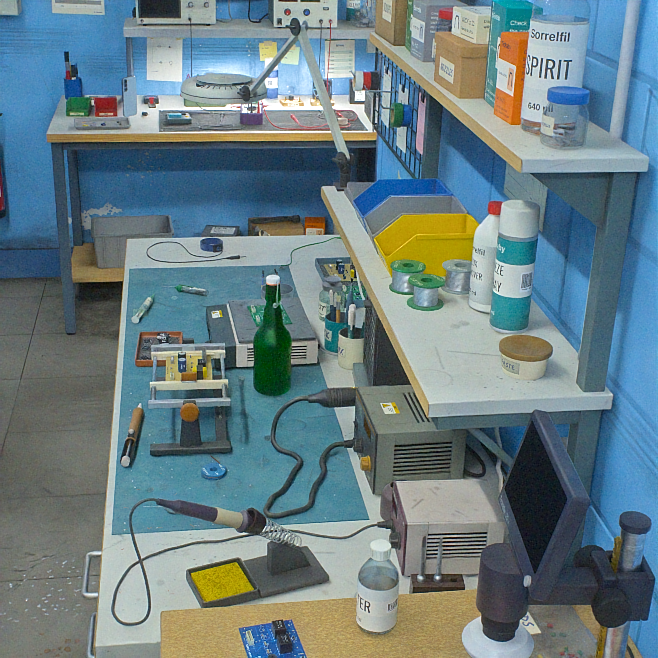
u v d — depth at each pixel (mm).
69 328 4245
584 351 1400
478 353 1511
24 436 3515
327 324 2316
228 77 2620
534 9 1432
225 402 1898
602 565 1086
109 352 4127
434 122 2201
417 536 1571
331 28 4316
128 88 4143
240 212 4847
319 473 1867
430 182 2064
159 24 4278
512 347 1441
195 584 1554
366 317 2155
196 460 1895
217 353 2079
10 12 4249
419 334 1566
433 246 1763
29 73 4469
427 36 1820
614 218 1313
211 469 1858
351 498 1796
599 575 1081
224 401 1897
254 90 2514
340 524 1729
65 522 3071
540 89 1330
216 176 4763
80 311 4485
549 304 1675
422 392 1399
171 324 2440
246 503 1773
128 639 1461
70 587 2801
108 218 4628
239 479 1841
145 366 2232
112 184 4709
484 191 1995
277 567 1575
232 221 4858
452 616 1401
